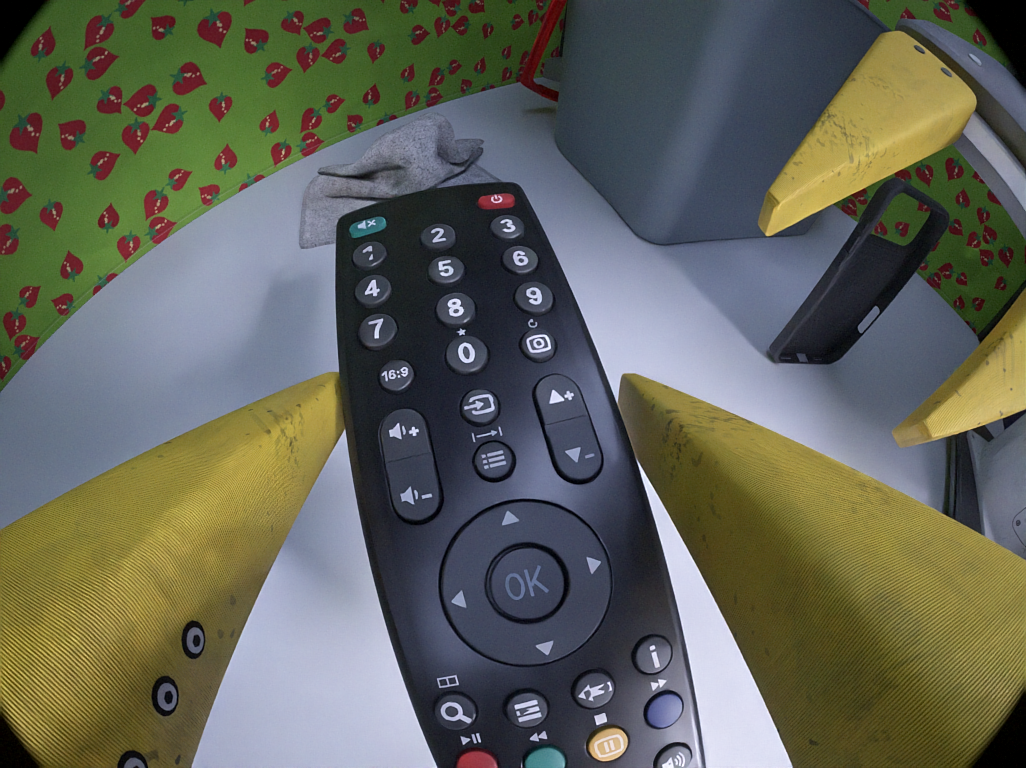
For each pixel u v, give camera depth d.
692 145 0.251
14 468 0.170
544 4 0.469
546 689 0.061
